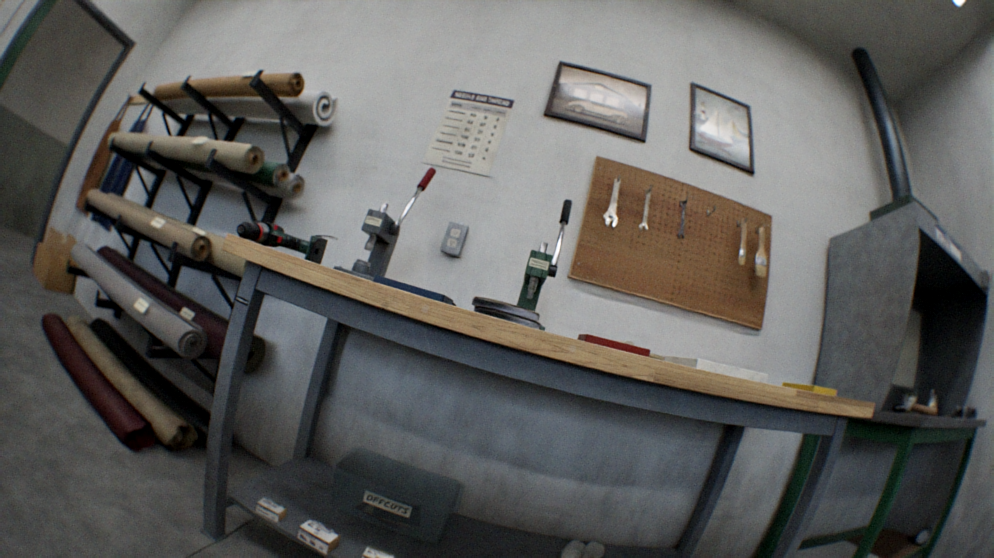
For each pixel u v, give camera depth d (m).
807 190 1.273
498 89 1.461
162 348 0.902
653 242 1.253
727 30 1.501
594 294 1.253
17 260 1.066
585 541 1.017
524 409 1.187
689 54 1.462
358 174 1.417
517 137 1.402
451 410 1.202
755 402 0.555
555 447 1.150
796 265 1.209
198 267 1.032
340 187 1.411
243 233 0.724
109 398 0.757
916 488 0.637
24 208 1.469
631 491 1.088
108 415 0.707
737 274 1.226
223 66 1.700
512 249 1.307
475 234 1.328
